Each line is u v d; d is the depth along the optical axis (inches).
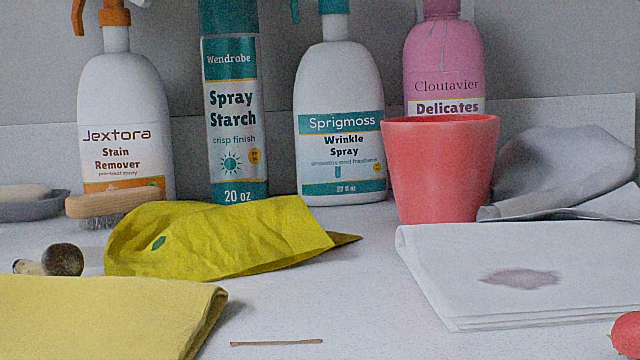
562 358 14.63
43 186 33.23
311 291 19.91
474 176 25.99
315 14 35.10
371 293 19.46
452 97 31.52
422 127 25.46
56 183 35.49
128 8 35.02
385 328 16.82
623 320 14.16
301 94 31.52
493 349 15.27
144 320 16.43
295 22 31.54
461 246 22.08
